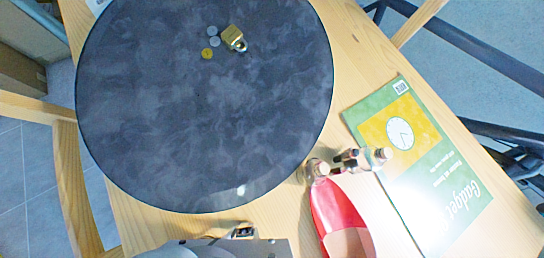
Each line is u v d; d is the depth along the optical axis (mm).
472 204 325
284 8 369
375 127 359
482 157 363
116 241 872
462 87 707
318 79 311
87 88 268
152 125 276
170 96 310
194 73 333
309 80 315
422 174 335
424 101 395
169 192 232
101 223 890
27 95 1017
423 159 346
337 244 286
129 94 286
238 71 342
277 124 291
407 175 332
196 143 276
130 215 279
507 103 612
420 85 409
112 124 259
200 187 239
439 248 297
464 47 438
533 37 517
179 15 358
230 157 266
